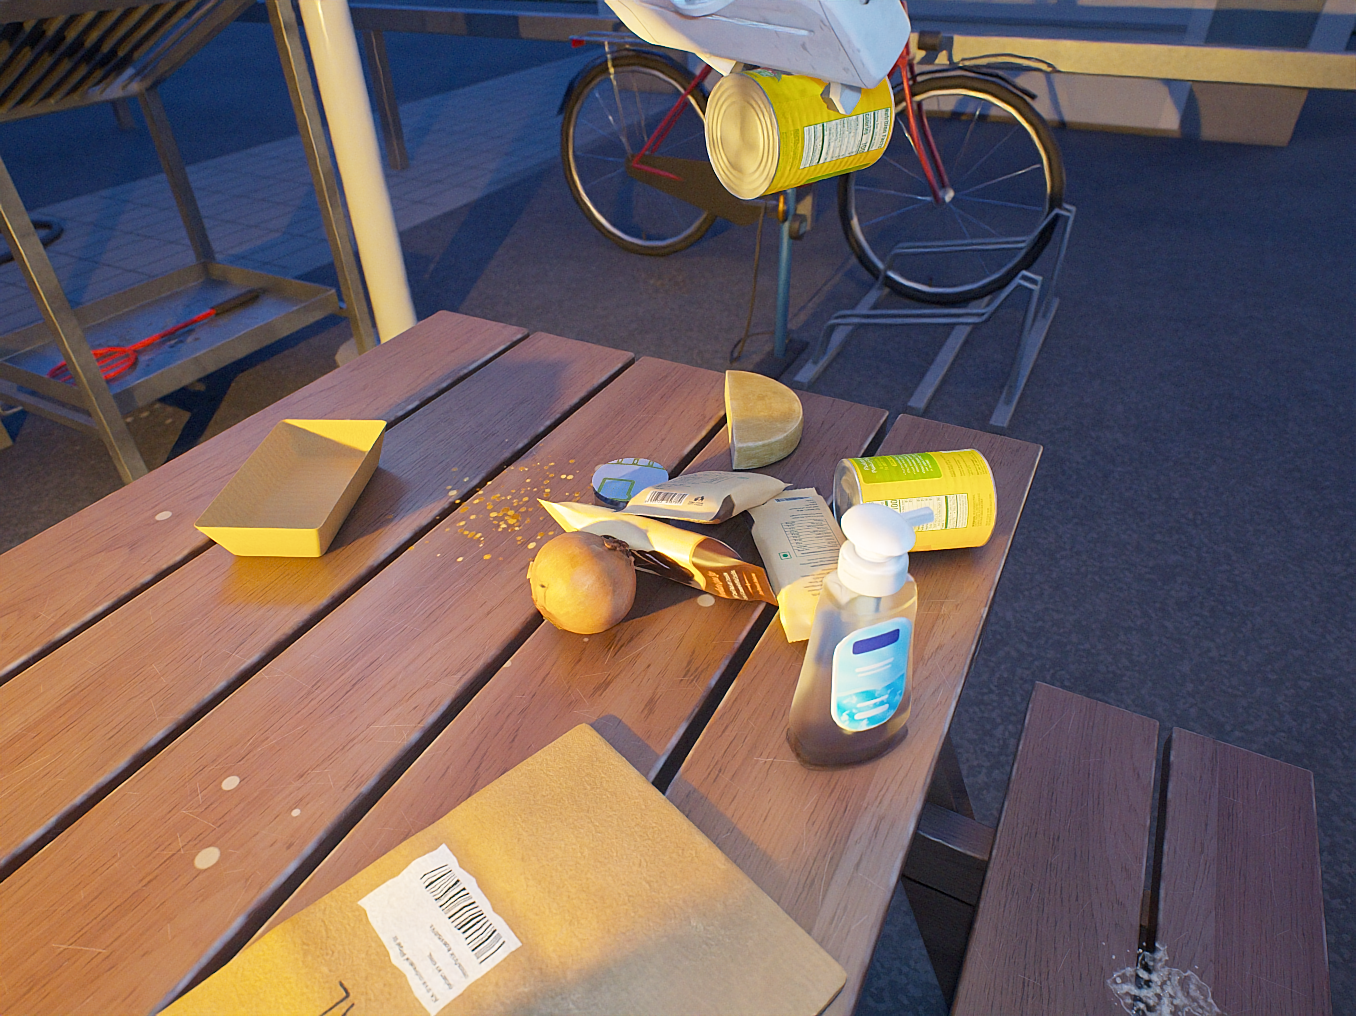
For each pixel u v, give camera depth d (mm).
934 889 931
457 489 747
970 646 584
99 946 429
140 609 630
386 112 4122
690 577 608
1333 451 2062
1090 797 817
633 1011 394
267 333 2159
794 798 490
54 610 631
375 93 4092
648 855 458
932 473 624
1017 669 1518
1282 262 3051
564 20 3460
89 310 2273
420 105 5526
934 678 561
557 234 3447
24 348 2160
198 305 2377
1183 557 1756
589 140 4688
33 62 1840
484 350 970
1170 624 1601
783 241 2290
